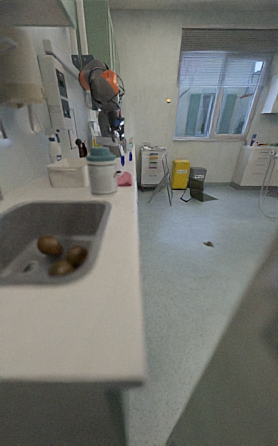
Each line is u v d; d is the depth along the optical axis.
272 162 3.361
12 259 0.575
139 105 3.193
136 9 2.575
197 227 2.264
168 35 2.719
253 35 2.723
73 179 0.809
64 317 0.255
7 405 0.244
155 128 3.388
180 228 2.238
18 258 0.597
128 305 0.273
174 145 3.550
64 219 0.688
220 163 3.741
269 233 2.140
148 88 3.063
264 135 3.461
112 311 0.264
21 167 0.845
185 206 2.895
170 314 1.187
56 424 0.301
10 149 0.770
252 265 1.626
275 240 0.158
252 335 0.192
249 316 0.195
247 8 2.541
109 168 0.662
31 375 0.194
